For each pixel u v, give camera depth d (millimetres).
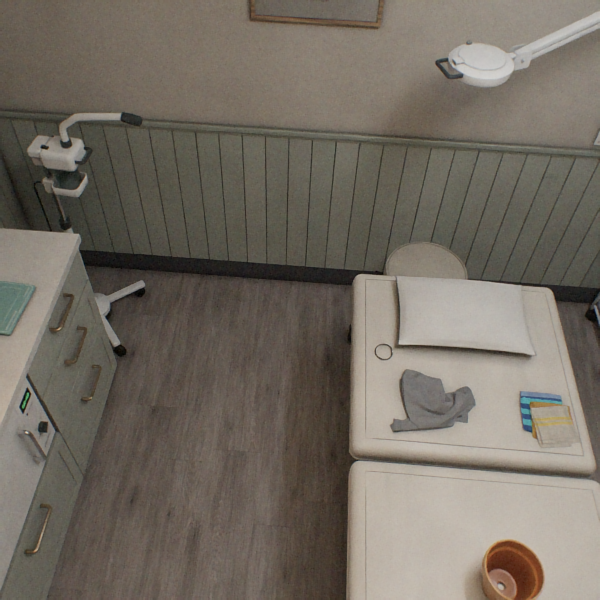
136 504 2398
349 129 2445
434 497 1698
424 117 2379
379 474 1738
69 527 2337
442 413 1836
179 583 2221
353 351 2022
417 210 2720
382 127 2427
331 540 2329
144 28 2197
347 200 2707
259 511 2392
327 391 2736
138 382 2743
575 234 2752
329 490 2451
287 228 2862
